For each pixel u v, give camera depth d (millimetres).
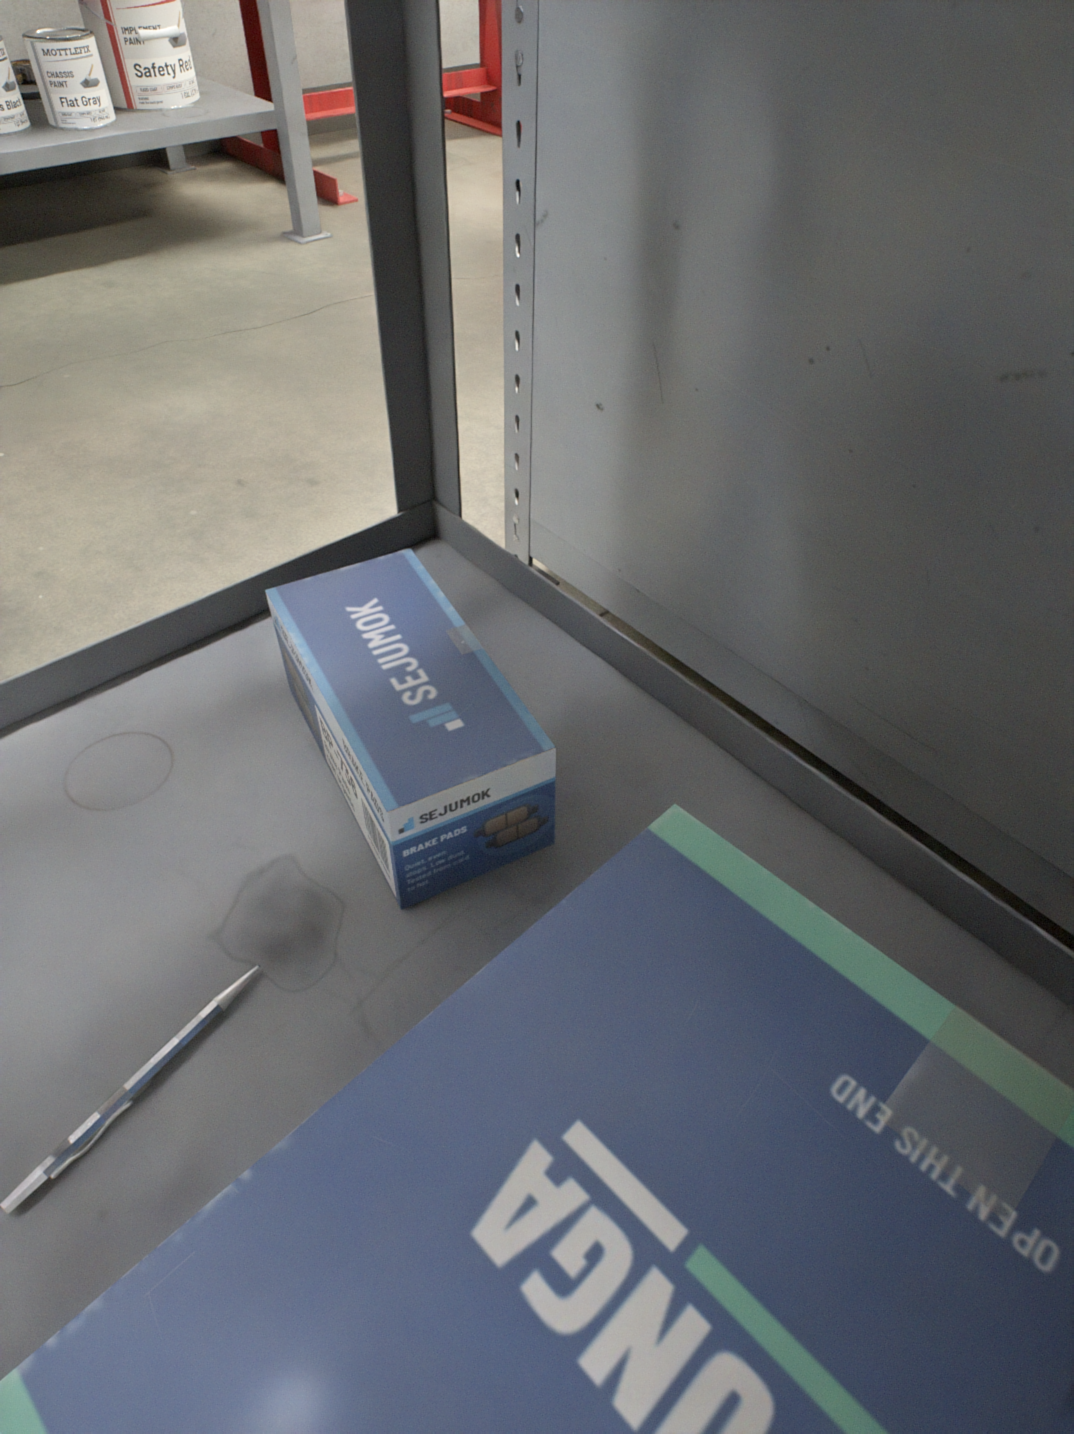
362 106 470
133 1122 371
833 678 664
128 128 1507
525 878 458
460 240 1727
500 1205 293
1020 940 416
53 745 518
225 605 583
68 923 436
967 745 599
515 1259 282
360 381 1296
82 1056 390
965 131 436
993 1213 293
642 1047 331
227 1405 255
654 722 538
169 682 557
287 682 558
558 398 759
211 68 2044
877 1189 298
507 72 640
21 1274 332
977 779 606
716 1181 299
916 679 607
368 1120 311
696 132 548
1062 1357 266
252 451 1151
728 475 653
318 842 472
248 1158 361
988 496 511
